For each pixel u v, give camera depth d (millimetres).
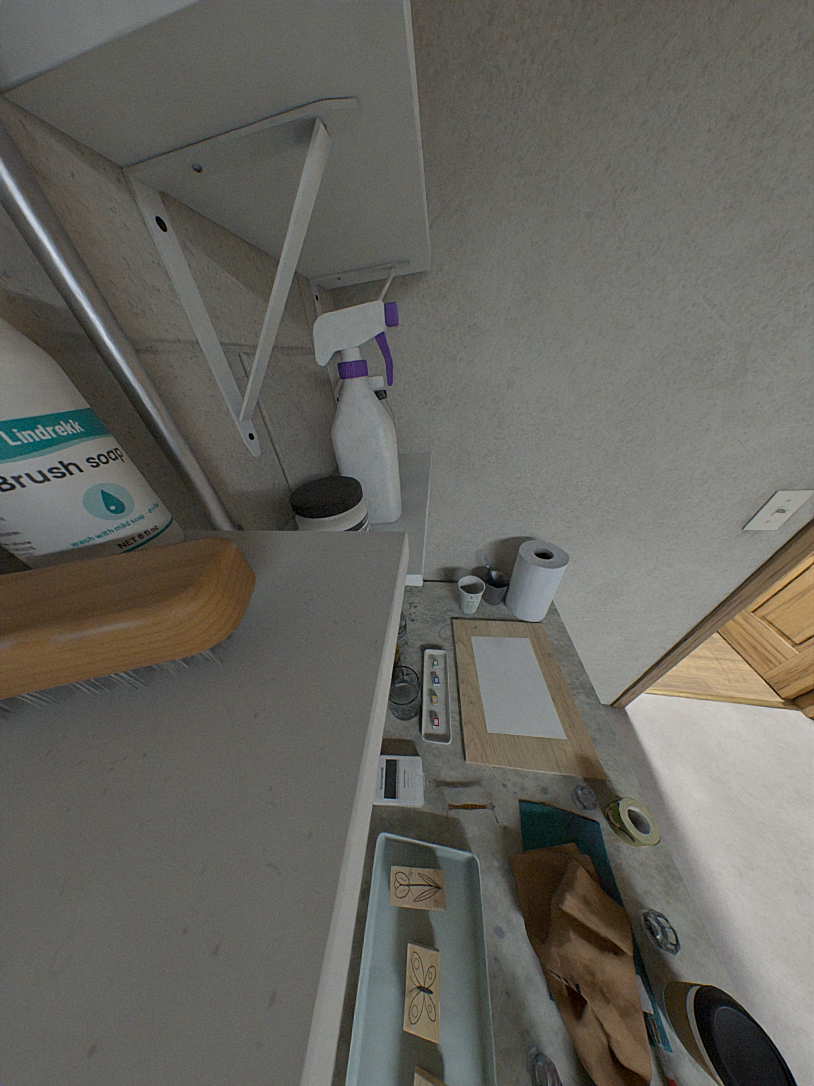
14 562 125
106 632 56
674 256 399
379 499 338
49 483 93
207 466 230
